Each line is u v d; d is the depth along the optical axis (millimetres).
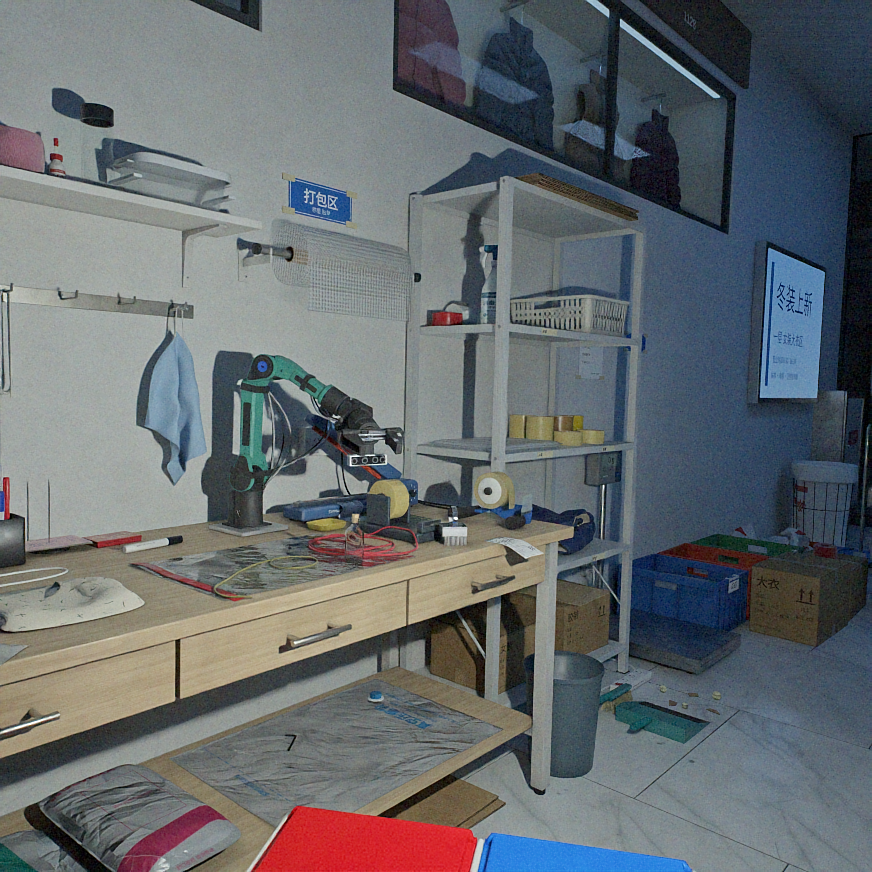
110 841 1436
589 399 3503
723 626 3534
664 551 4083
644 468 3968
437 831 1107
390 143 2456
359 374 2418
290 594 1360
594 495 3594
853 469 5298
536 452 2456
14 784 1718
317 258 2022
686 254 4182
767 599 3537
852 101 5714
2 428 1649
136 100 1825
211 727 2092
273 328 2159
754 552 4121
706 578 3827
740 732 2535
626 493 2986
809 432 6117
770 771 2283
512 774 2220
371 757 1890
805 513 5416
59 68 1692
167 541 1719
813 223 5833
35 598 1274
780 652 3319
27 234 1663
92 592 1275
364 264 2146
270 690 2234
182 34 1902
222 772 1805
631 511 2980
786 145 5263
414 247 2506
